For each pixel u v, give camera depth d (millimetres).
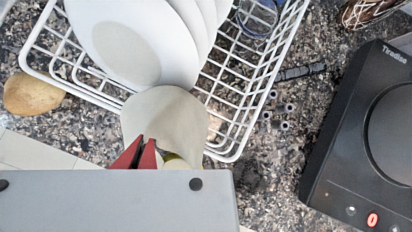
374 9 380
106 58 294
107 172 90
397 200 398
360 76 397
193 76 292
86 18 252
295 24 310
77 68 362
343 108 397
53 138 374
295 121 441
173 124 177
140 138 145
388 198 396
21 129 367
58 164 1156
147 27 236
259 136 429
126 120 273
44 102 329
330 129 406
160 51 257
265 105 432
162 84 308
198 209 78
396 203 398
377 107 384
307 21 448
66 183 84
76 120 380
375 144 373
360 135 389
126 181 87
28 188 82
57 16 378
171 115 181
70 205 77
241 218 421
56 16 378
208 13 264
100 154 385
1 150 1119
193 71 283
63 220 72
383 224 393
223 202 81
